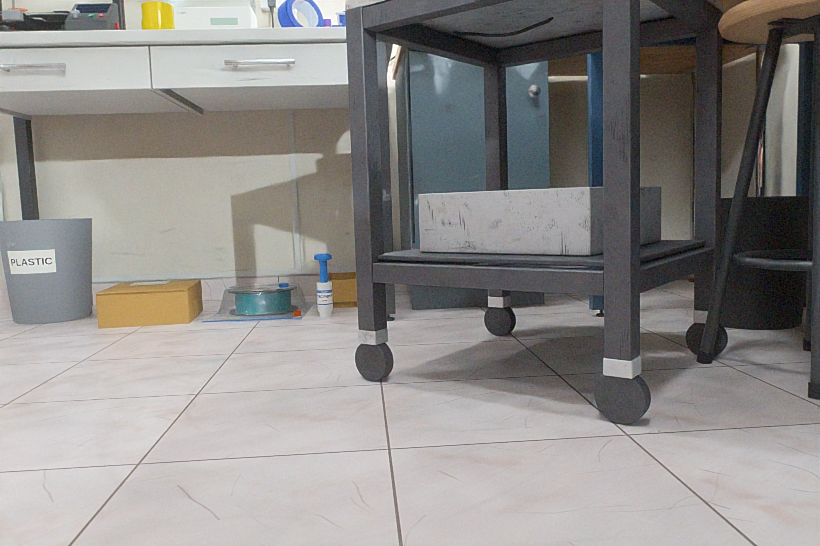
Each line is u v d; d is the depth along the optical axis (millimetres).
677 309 1803
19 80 1645
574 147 2345
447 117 1832
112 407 1078
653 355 1301
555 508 677
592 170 1691
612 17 863
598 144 1686
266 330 1700
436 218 1146
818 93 1027
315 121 2271
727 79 2206
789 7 997
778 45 1122
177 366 1343
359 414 999
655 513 659
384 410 1014
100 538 647
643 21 1263
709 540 605
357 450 854
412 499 708
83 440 926
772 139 1980
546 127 1855
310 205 2297
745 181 1163
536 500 696
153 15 1740
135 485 769
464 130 1839
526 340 1477
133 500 729
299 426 954
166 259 2279
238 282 2292
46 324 1906
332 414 1004
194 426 970
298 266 2302
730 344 1372
